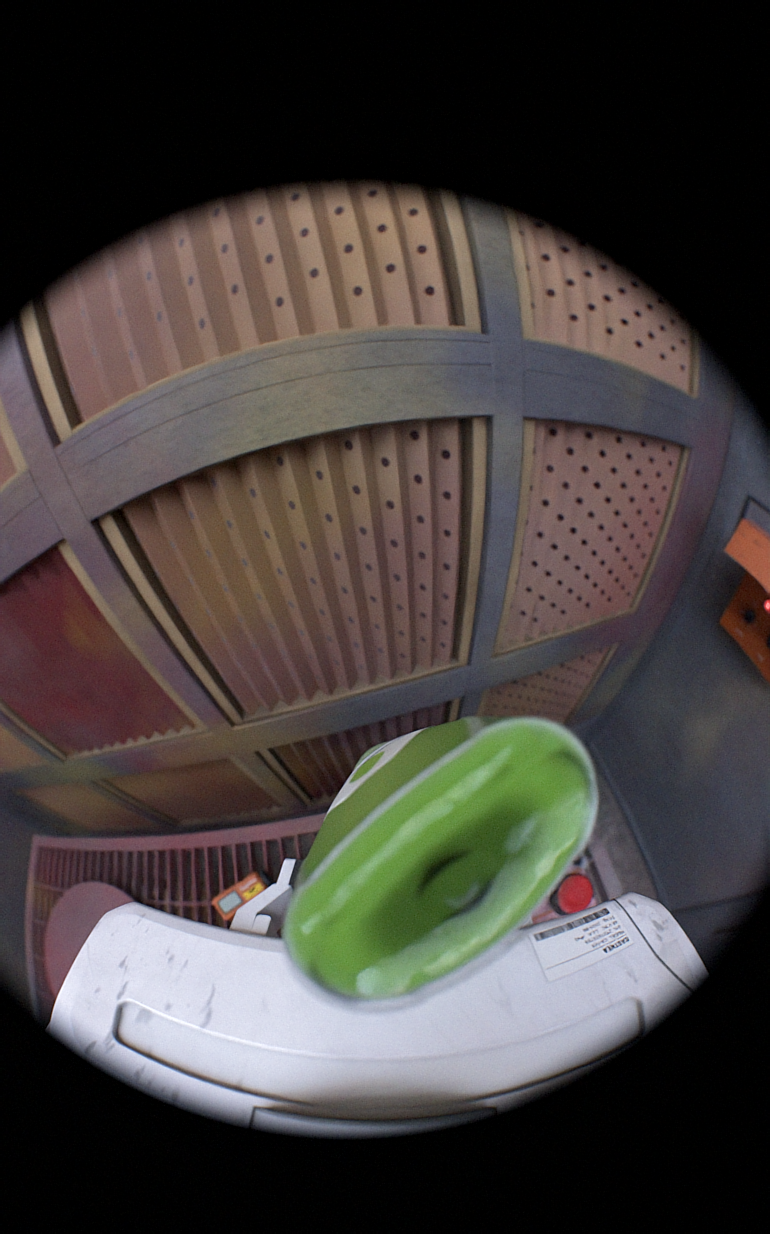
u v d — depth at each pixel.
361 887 0.053
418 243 0.143
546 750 0.057
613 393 0.257
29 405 0.159
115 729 0.608
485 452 0.340
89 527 0.292
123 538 0.328
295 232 0.126
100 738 0.600
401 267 0.164
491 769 0.057
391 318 0.225
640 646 0.786
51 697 0.499
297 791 0.948
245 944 0.071
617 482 0.389
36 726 0.531
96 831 1.044
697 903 0.471
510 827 0.054
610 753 1.108
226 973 0.059
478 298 0.191
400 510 0.392
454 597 0.516
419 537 0.442
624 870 0.845
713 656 0.542
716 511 0.404
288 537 0.409
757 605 0.325
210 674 0.533
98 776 0.692
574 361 0.231
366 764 0.123
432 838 0.055
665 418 0.271
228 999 0.051
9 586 0.308
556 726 0.058
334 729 0.703
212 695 0.578
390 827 0.056
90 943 0.055
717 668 0.530
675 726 0.725
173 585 0.405
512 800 0.055
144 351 0.188
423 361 0.244
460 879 0.052
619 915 0.057
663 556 0.512
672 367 0.208
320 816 0.520
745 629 0.374
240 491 0.350
